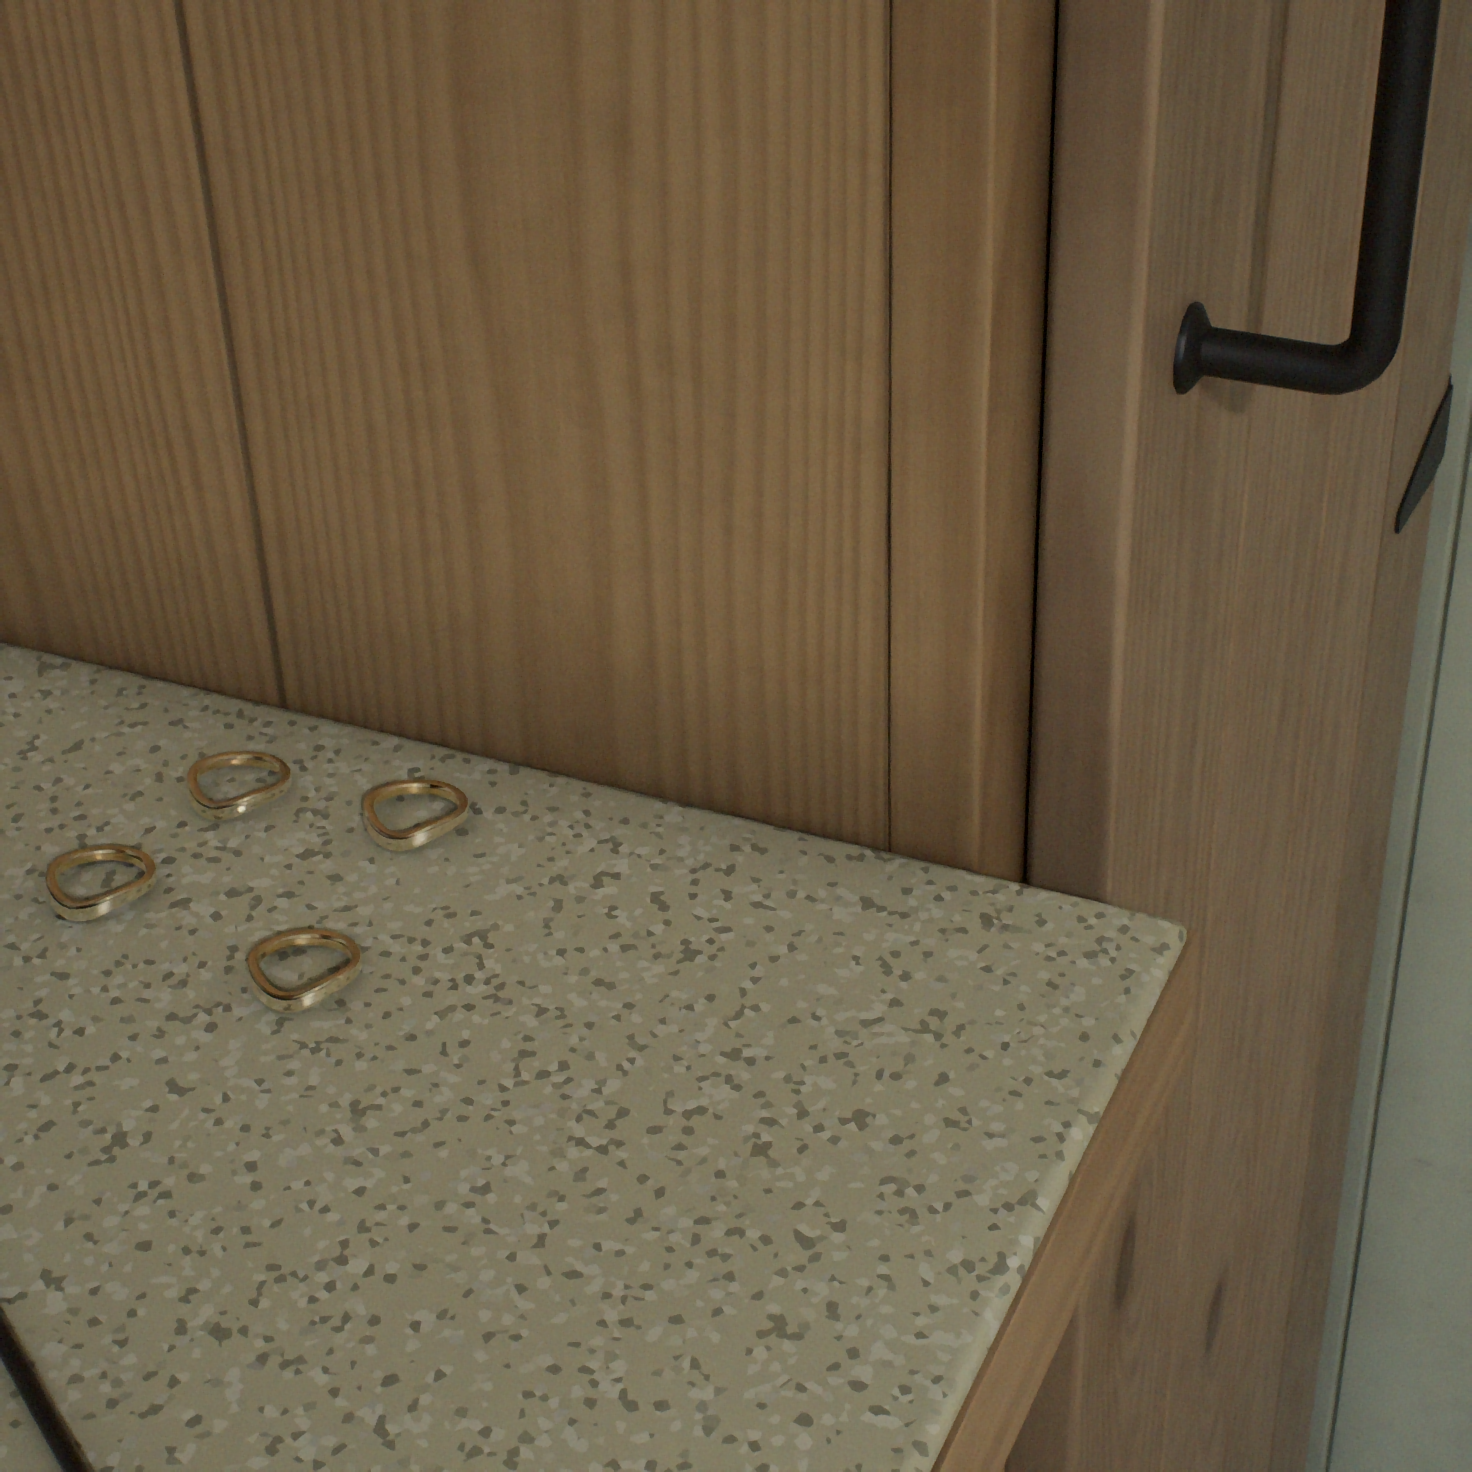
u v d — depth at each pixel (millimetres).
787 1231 443
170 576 578
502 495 528
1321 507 694
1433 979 1090
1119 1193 491
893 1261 436
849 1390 414
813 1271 435
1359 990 985
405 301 512
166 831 542
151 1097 475
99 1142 465
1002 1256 437
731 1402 412
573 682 546
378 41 483
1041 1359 456
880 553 497
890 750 522
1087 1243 472
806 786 535
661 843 534
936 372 472
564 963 503
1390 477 795
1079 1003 489
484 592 543
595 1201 450
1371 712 861
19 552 594
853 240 465
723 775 543
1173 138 473
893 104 448
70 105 521
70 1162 461
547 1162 458
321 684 576
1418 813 1052
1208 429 549
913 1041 482
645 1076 476
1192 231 500
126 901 518
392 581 552
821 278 471
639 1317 428
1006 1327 428
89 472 572
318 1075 479
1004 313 469
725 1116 467
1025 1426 650
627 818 542
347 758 562
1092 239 476
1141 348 485
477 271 501
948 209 454
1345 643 780
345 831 541
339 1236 445
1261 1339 931
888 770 525
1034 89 458
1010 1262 436
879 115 450
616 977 499
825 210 464
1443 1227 1157
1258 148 538
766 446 495
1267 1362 960
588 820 541
